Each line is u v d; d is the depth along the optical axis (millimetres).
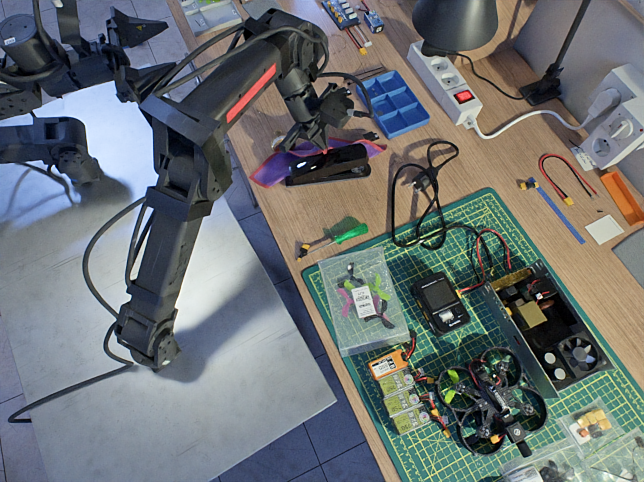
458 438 702
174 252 569
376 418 714
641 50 798
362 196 888
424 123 951
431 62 980
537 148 937
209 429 681
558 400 726
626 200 883
